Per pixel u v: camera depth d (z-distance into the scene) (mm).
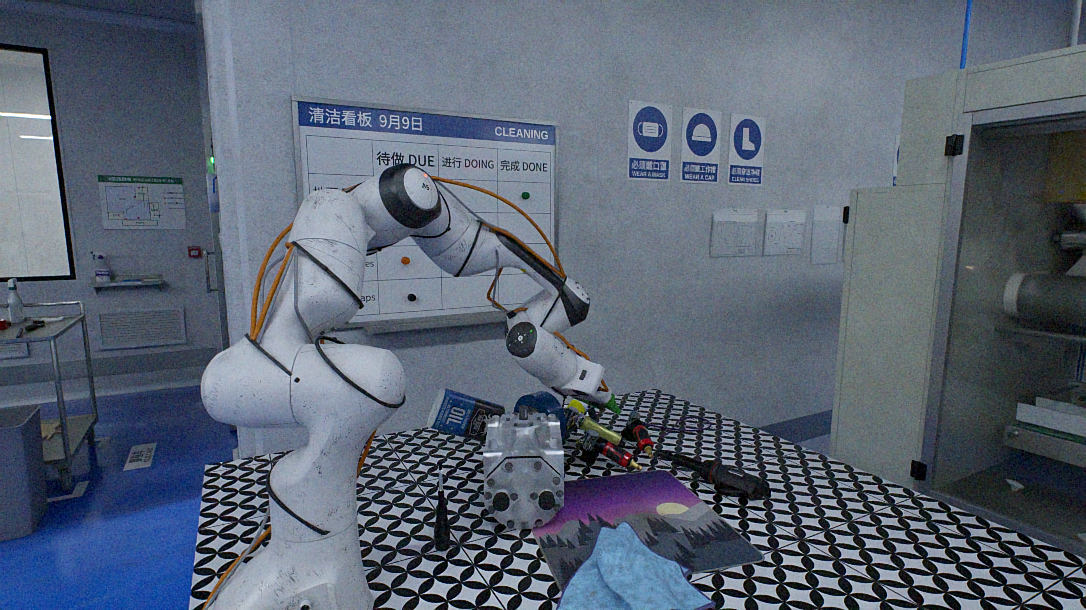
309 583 741
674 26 2479
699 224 2705
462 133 2070
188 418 4144
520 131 2180
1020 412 1600
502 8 2092
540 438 1115
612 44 2339
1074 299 1431
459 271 1055
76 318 3490
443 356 2164
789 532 1031
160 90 4603
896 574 909
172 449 3581
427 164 2023
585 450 1322
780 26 2787
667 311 2681
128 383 4766
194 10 4289
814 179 3062
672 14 2465
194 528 2661
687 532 1028
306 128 1819
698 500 1146
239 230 1777
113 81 4452
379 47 1904
